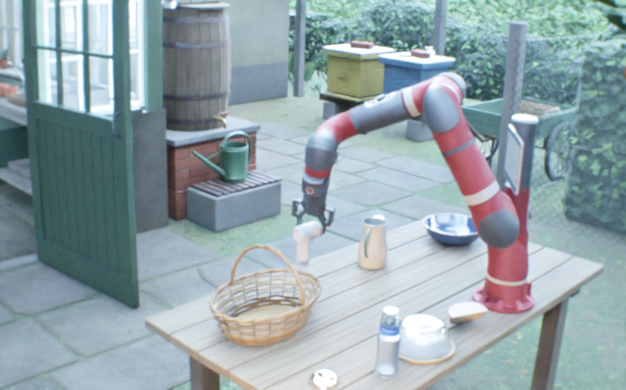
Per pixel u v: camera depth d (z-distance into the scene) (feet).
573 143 16.465
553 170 21.170
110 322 12.455
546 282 8.610
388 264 9.002
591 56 16.924
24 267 14.410
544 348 9.331
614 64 15.374
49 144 13.532
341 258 9.132
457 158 6.922
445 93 6.859
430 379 6.584
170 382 10.780
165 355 11.513
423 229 10.180
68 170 13.304
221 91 17.392
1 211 17.410
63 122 13.010
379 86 27.435
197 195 16.827
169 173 17.040
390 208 18.620
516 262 7.793
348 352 6.981
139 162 16.008
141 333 12.150
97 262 13.364
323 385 6.348
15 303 12.873
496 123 20.356
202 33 16.670
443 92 6.860
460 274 8.778
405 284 8.471
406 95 7.467
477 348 7.110
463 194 7.092
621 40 17.065
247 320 6.745
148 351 11.601
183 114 17.169
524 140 7.462
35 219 14.388
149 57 15.589
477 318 7.574
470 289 8.385
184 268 14.778
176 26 16.567
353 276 8.638
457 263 9.091
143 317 12.694
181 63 16.743
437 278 8.652
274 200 17.699
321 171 7.579
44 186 13.965
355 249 9.421
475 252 9.446
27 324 12.173
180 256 15.319
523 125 7.418
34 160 13.926
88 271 13.556
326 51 27.208
